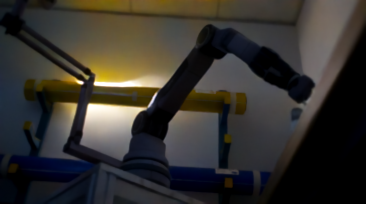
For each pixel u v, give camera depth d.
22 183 1.893
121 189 0.761
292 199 0.649
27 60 2.468
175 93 1.191
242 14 2.706
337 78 0.407
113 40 2.593
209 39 1.080
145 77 2.420
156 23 2.700
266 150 2.150
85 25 2.666
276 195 0.654
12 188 1.974
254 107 2.316
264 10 2.666
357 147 0.429
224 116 2.139
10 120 2.207
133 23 2.693
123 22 2.695
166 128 1.268
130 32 2.642
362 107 0.418
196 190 1.875
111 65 2.467
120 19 2.712
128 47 2.561
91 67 2.452
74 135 1.098
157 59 2.509
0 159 1.874
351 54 0.378
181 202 0.849
